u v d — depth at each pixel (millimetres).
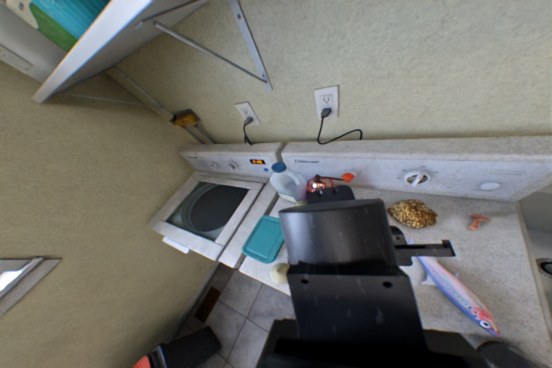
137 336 998
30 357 637
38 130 529
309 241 70
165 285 1079
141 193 826
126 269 853
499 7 235
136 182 796
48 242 604
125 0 166
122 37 239
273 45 366
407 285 51
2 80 460
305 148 546
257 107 563
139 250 885
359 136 552
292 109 526
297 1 289
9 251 538
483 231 385
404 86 368
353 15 285
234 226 628
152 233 923
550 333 298
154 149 828
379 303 54
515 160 325
